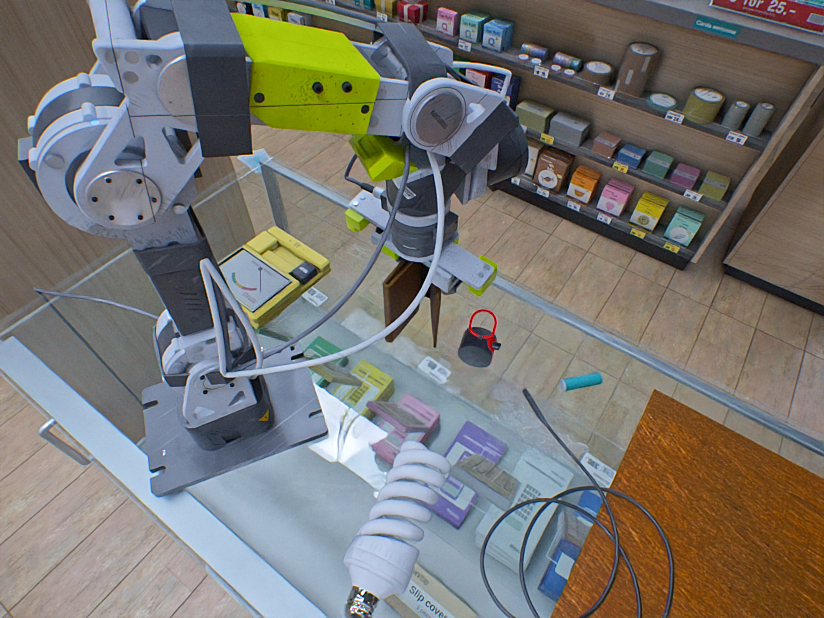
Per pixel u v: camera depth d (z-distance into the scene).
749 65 1.490
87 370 0.879
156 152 0.266
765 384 1.691
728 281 1.978
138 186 0.274
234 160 2.370
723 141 1.667
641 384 1.677
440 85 0.315
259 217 2.131
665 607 0.442
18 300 0.722
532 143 2.064
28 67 0.601
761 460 0.534
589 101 1.844
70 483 1.424
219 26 0.253
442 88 0.318
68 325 0.732
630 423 1.588
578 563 0.467
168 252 0.319
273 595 0.451
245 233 1.048
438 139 0.345
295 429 0.531
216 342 0.399
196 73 0.245
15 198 0.656
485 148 0.370
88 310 0.825
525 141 0.414
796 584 0.461
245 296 0.615
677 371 0.610
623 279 1.969
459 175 0.396
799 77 1.440
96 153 0.253
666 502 0.504
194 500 0.500
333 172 2.335
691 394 1.659
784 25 1.347
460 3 1.888
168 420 0.534
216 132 0.271
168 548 1.326
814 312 1.891
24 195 0.664
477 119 0.350
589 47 1.721
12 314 0.724
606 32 1.659
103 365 0.903
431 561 0.818
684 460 0.531
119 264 0.832
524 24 1.799
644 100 1.662
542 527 0.787
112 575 1.283
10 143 0.623
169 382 0.420
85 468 1.451
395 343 1.751
